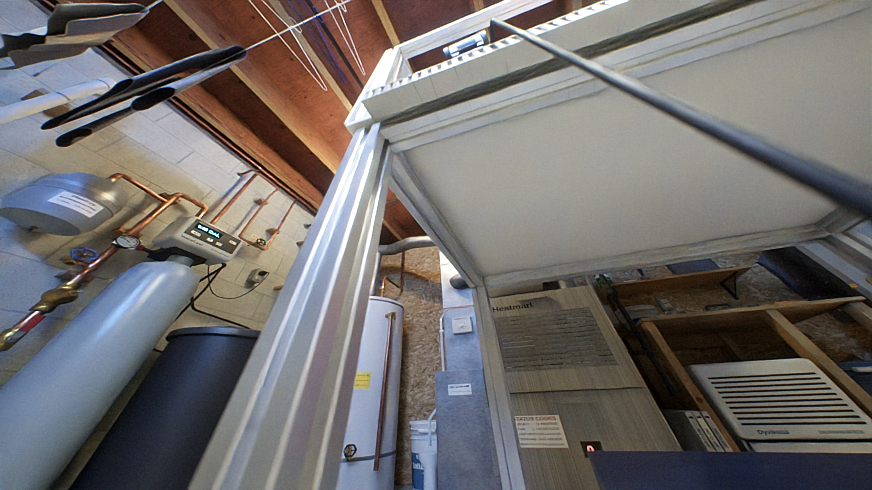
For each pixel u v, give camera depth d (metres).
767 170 0.468
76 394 0.721
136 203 1.197
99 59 1.233
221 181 1.612
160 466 0.756
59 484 0.812
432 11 1.338
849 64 0.321
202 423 0.852
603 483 0.247
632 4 0.248
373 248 0.229
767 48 0.304
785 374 0.979
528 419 0.954
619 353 1.006
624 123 0.381
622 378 0.951
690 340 1.517
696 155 0.435
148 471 0.741
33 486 0.629
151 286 0.945
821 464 0.289
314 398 0.128
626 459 0.346
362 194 0.242
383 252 2.381
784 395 0.944
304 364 0.131
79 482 0.724
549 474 0.842
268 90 1.523
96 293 1.002
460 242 0.643
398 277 2.633
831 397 0.908
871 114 0.380
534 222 0.582
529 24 1.395
